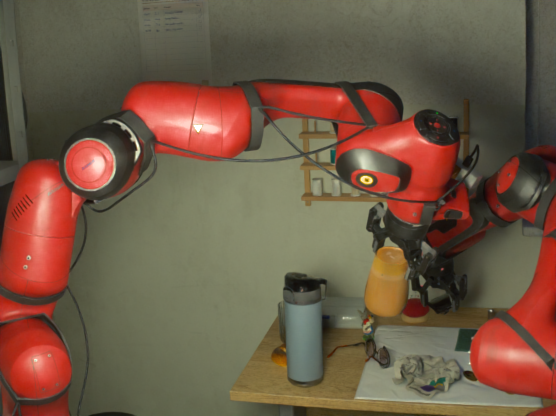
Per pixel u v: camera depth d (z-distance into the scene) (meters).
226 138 1.078
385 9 1.938
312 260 2.165
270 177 2.131
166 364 2.373
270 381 1.687
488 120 1.947
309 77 2.033
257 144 1.124
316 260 2.162
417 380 1.612
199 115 1.067
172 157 2.187
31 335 1.074
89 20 2.141
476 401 1.539
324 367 1.742
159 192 2.225
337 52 1.997
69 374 1.081
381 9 1.941
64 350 1.088
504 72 1.905
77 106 2.219
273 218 2.160
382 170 1.078
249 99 1.095
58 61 2.198
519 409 1.500
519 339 1.011
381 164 1.077
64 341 1.128
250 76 2.071
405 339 1.863
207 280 2.261
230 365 2.318
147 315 2.343
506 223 1.416
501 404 1.518
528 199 1.184
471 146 1.975
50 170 1.089
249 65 2.064
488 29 1.888
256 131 1.102
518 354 1.002
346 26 1.974
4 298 1.129
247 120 1.090
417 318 1.957
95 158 1.015
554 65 1.972
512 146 1.949
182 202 2.216
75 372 2.471
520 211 1.220
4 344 1.074
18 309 1.147
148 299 2.327
